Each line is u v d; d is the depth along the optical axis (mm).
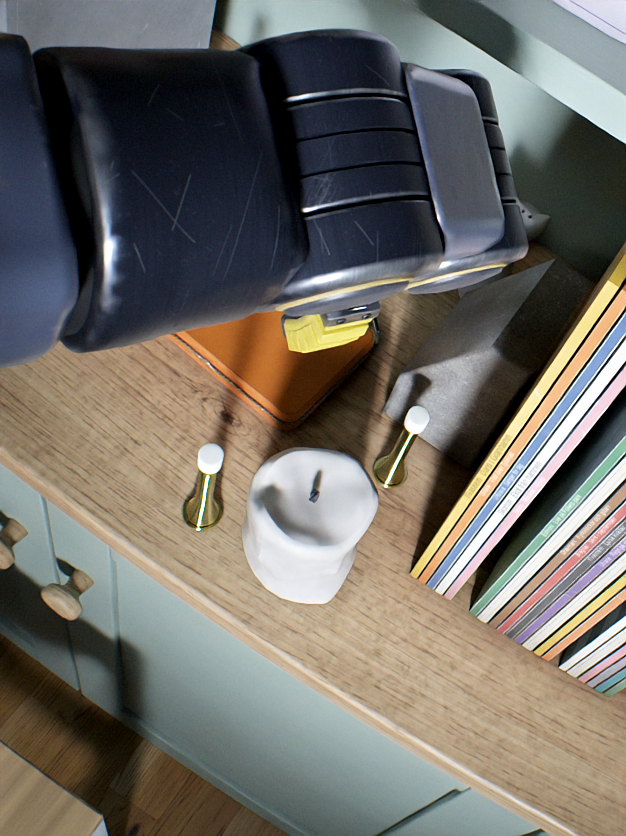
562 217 778
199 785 918
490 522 476
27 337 130
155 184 137
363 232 172
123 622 644
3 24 465
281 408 561
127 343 151
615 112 357
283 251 160
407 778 592
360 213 173
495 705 517
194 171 143
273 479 482
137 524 491
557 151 740
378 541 555
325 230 169
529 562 486
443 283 233
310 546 463
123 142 134
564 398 395
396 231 177
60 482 484
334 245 170
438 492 598
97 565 562
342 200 171
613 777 516
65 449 498
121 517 489
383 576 541
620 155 720
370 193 175
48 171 125
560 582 487
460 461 616
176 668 659
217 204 146
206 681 645
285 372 580
